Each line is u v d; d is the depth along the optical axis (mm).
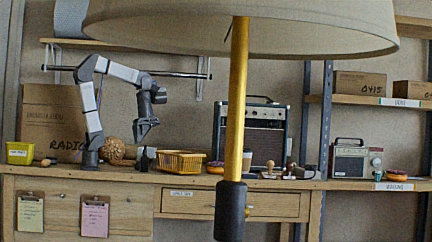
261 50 775
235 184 597
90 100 2169
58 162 2301
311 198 2211
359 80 2472
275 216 2199
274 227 2797
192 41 767
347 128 2833
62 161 2302
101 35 654
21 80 2652
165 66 2730
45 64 2465
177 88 2737
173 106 2736
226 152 606
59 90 2295
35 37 2657
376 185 2439
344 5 467
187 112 2744
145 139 2722
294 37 757
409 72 2869
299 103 2804
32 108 2289
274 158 2425
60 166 2173
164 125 2732
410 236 2880
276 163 2426
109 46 2504
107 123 2701
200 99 2744
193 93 2746
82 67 2129
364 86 2473
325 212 2825
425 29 2558
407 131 2871
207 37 772
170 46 754
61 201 2109
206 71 2752
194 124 2748
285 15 443
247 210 608
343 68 2828
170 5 452
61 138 2301
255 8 440
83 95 2154
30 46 2655
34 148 2290
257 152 2416
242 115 605
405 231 2876
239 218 598
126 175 2101
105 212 2121
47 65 2473
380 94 2477
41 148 2293
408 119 2871
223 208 597
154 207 2149
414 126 2875
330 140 2824
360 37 681
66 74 2677
